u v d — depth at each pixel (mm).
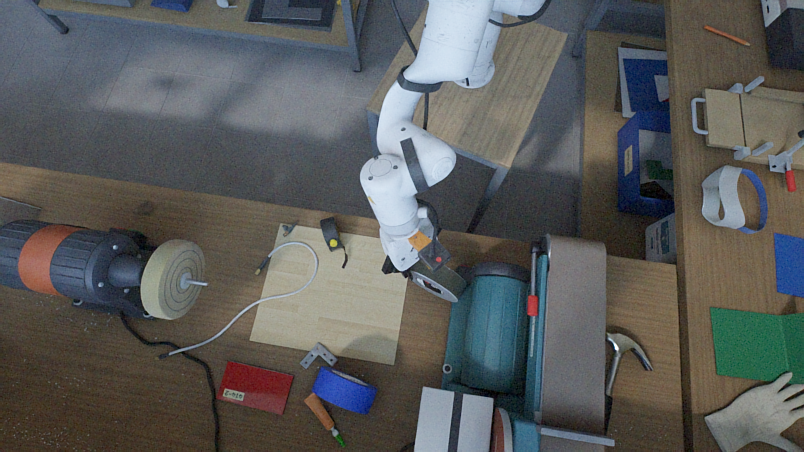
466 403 682
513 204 1950
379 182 600
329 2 2066
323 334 911
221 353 900
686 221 996
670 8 1201
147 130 2072
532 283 730
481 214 1343
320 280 948
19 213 1000
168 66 2193
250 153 2032
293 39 2019
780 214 1001
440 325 919
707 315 926
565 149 2041
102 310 913
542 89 1070
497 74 1084
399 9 2313
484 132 1030
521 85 1073
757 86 1074
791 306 932
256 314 924
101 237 739
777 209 1005
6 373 886
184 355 891
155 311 710
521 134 1028
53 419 858
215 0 2077
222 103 2123
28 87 2152
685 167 1040
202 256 814
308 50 2225
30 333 912
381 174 606
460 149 1036
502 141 1022
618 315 926
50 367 890
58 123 2085
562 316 692
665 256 1527
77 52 2222
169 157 2025
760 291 943
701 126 1077
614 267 960
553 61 1097
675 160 1064
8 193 1017
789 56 1079
